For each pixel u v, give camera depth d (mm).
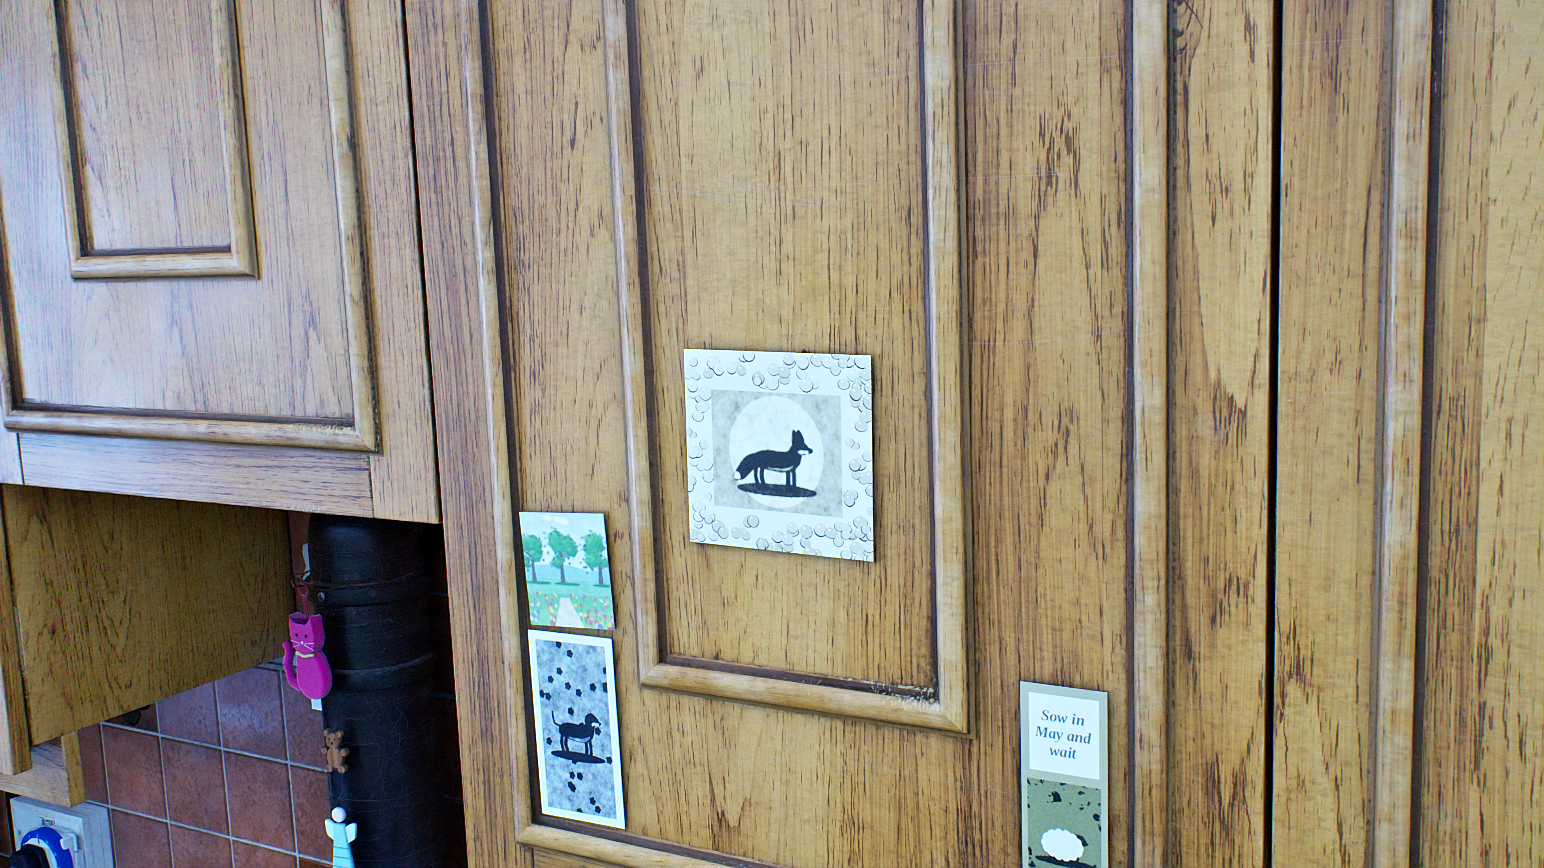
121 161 1145
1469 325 691
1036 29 773
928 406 833
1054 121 775
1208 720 781
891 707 867
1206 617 773
